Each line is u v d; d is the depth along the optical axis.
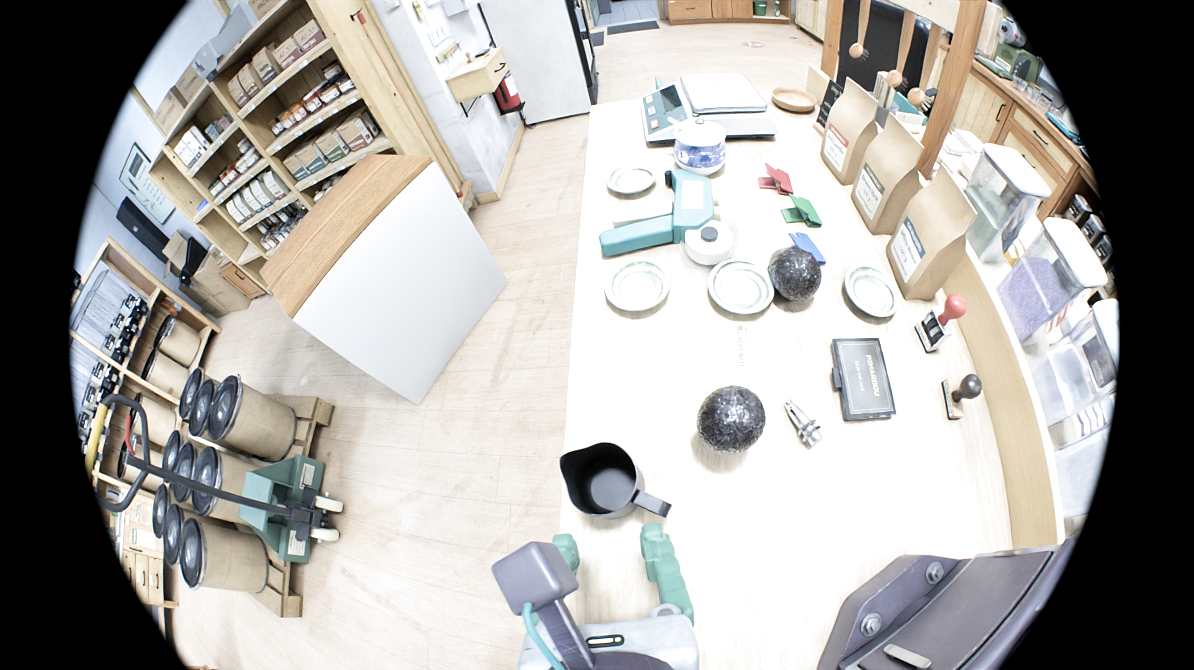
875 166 0.440
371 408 1.614
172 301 1.986
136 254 1.886
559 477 1.280
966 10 0.194
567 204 2.044
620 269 0.545
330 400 1.704
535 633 0.098
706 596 0.319
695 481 0.388
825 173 0.594
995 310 0.298
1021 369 0.249
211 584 0.765
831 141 0.553
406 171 1.160
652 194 0.643
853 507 0.324
